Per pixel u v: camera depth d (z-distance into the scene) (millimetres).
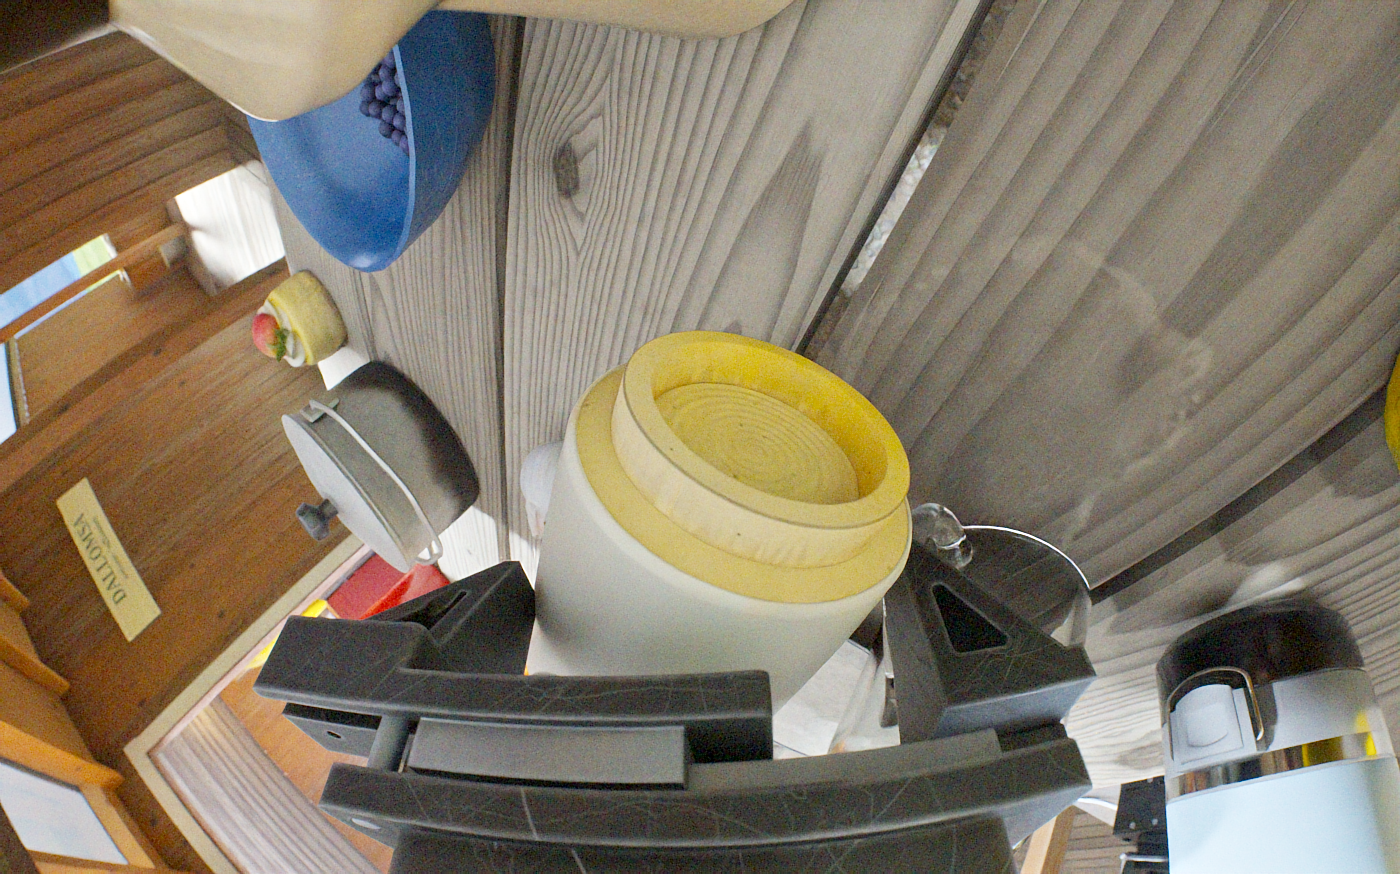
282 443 2778
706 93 148
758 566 94
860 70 123
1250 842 89
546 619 124
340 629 82
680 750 67
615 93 163
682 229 184
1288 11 61
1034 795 52
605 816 58
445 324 310
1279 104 72
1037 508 171
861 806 56
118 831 1298
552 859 56
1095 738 221
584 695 72
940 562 115
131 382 1258
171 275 4357
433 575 731
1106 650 187
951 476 184
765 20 114
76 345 3545
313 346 390
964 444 174
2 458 918
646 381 108
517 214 222
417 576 724
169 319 4065
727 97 146
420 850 56
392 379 379
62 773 1223
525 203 215
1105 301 123
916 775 58
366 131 216
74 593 1850
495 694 72
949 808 54
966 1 101
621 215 194
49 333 3488
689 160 166
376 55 51
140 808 1475
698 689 71
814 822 55
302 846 2520
